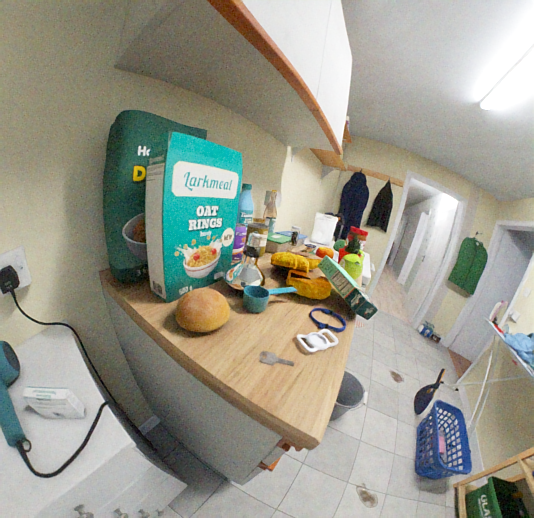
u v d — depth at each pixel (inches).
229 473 19.98
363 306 14.03
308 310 15.43
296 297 17.08
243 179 28.51
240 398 8.25
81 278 14.00
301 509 21.89
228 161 11.65
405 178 63.75
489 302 51.03
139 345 14.55
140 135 8.61
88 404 8.02
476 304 57.37
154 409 27.20
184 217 11.03
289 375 9.41
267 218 34.74
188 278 13.78
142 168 10.35
